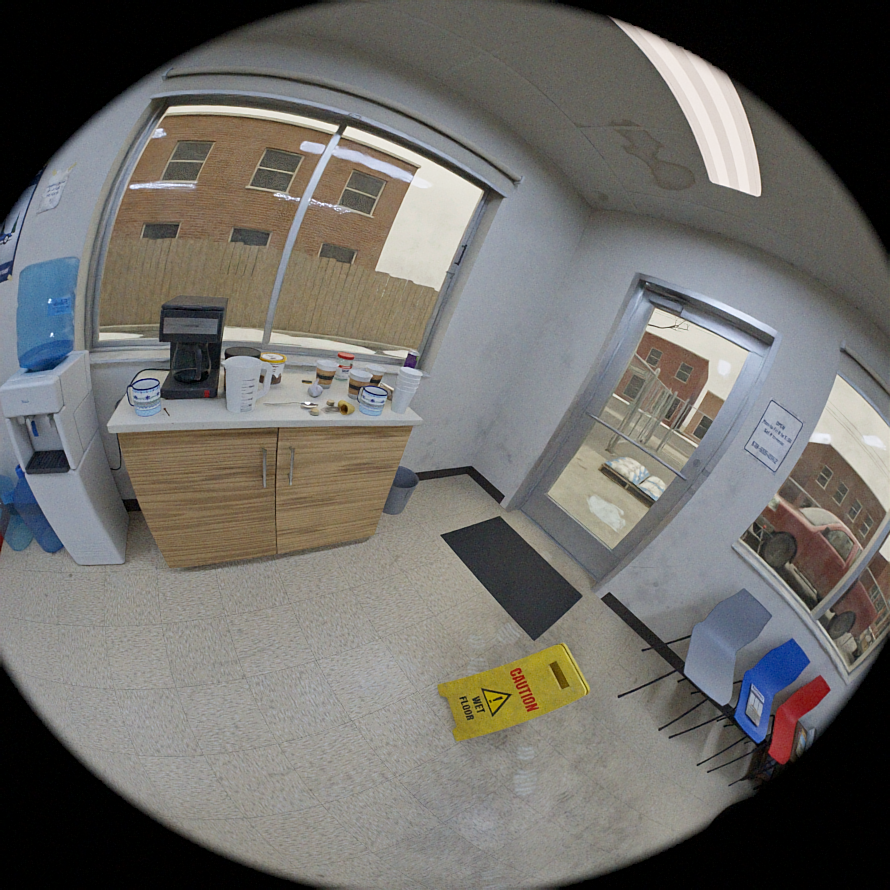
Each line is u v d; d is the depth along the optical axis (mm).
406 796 430
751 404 956
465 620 1295
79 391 513
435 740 695
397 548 1604
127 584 716
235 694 609
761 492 917
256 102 350
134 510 1027
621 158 733
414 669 986
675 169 583
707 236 913
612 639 1337
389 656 1012
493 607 1414
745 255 768
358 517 1360
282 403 896
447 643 1149
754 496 950
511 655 1156
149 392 552
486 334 1726
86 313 518
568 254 1629
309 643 943
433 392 1793
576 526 1977
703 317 1189
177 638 676
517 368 2097
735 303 923
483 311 1599
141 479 631
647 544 1437
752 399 948
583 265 1614
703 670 710
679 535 1288
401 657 1023
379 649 1029
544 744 708
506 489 2288
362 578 1344
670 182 706
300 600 1109
